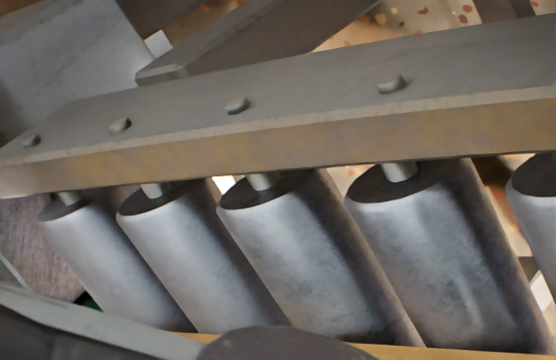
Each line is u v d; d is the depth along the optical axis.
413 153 0.325
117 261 0.501
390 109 0.316
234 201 0.405
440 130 0.310
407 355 0.392
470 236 0.354
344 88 0.349
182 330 0.533
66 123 0.489
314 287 0.414
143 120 0.427
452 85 0.308
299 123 0.343
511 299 0.376
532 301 0.389
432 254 0.355
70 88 0.594
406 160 0.332
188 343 0.051
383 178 0.364
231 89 0.411
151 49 0.864
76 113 0.499
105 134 0.434
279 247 0.401
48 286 0.587
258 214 0.391
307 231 0.398
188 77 0.463
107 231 0.492
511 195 0.317
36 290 0.582
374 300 0.427
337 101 0.340
